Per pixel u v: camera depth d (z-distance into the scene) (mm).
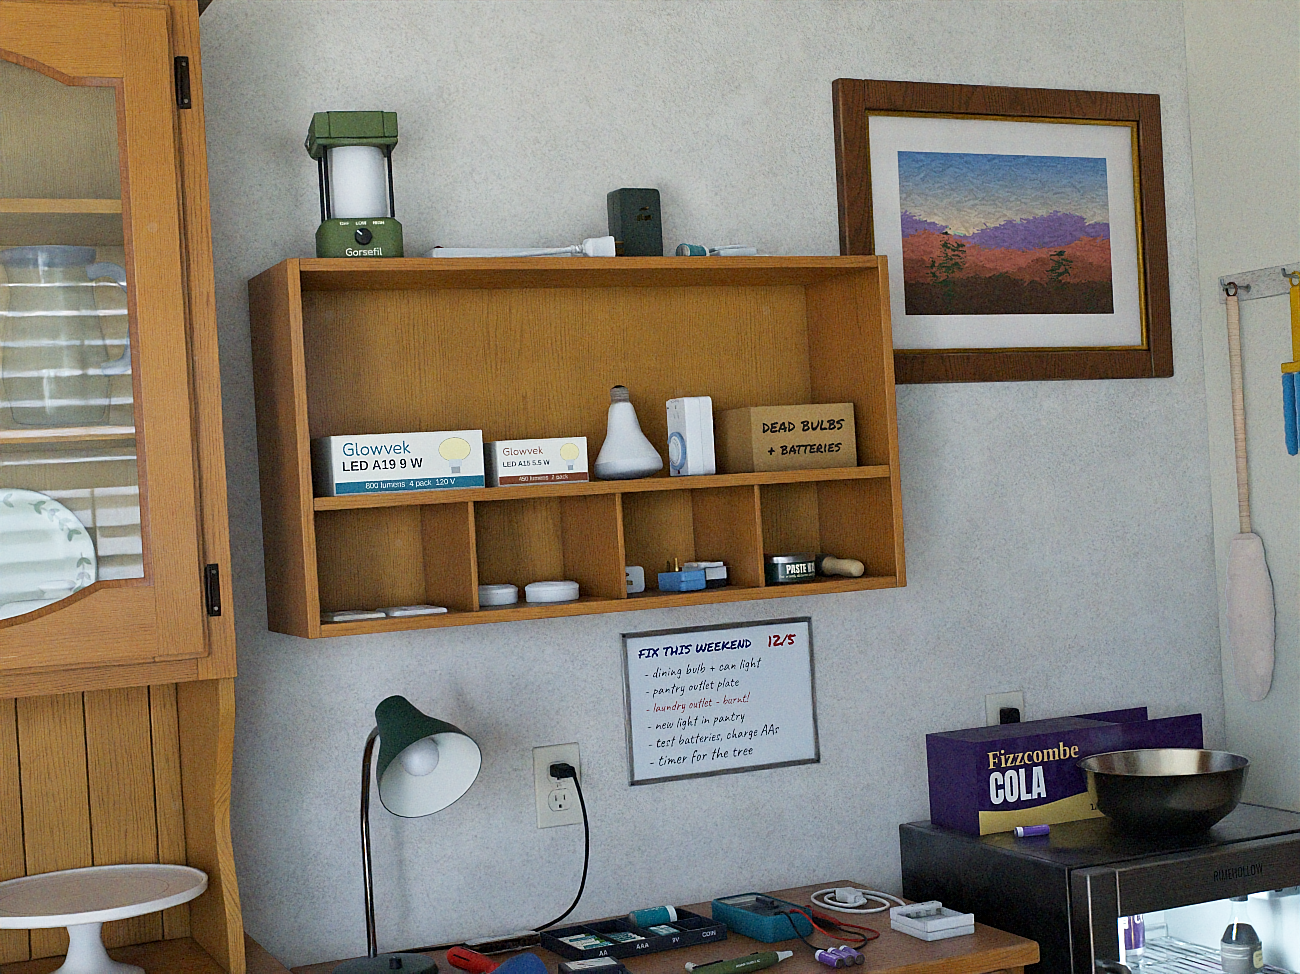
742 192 2810
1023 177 2997
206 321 2176
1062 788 2754
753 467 2604
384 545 2557
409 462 2403
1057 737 2753
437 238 2616
